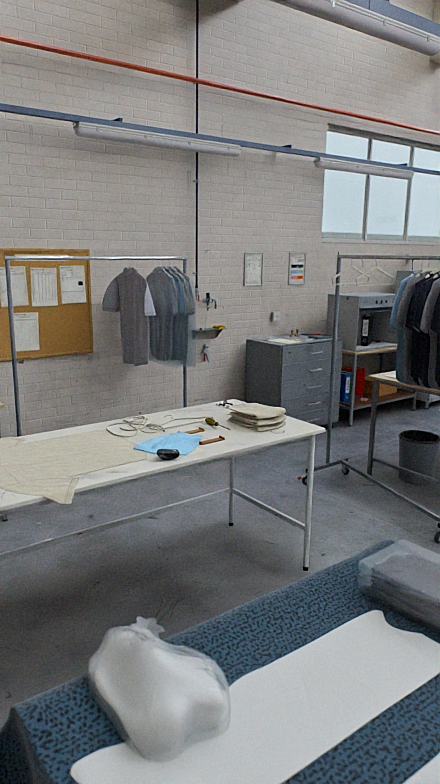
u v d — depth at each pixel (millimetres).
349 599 1719
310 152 5724
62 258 4231
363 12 3163
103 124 4438
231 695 1346
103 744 1208
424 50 3555
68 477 2452
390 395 6664
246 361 5872
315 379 5786
